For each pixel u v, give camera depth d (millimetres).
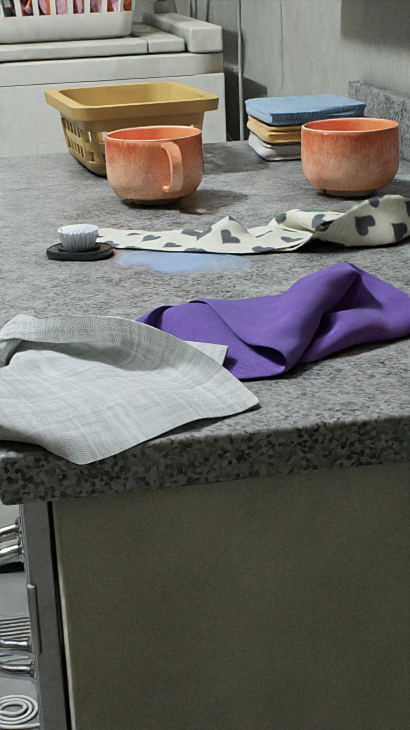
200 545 724
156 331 758
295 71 2030
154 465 687
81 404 701
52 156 1621
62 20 2163
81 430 680
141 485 689
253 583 738
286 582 742
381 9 1582
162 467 688
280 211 1240
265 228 1125
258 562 735
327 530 736
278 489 722
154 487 692
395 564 752
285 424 698
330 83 1839
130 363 774
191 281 999
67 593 719
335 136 1253
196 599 735
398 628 766
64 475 679
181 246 1099
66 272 1042
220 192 1345
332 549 741
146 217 1238
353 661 768
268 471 701
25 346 793
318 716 776
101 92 1598
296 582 743
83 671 736
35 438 671
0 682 2023
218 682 755
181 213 1249
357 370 780
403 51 1517
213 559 729
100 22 2178
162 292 971
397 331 832
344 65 1762
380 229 1080
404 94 1528
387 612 761
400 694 782
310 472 722
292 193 1324
